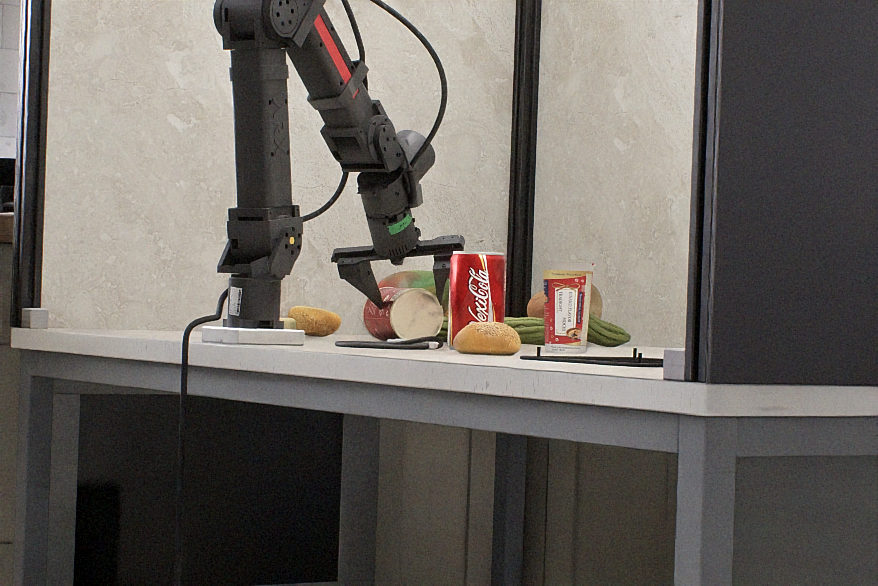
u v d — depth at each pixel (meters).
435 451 3.740
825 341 1.967
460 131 3.516
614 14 3.407
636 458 3.641
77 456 3.315
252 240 2.656
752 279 1.920
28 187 3.092
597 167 3.430
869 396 2.005
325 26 2.724
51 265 3.144
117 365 2.858
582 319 2.761
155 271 3.232
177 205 3.249
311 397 2.458
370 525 3.610
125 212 3.205
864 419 2.016
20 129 3.107
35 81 3.094
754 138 1.918
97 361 2.906
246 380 2.579
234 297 2.643
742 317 1.915
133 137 3.209
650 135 3.327
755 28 1.916
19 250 3.106
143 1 3.214
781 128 1.934
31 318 3.065
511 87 3.568
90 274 3.177
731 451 1.932
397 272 3.222
